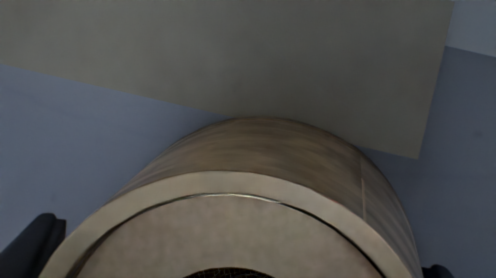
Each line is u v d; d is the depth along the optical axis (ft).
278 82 0.439
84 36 0.443
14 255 0.361
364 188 0.365
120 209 0.317
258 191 0.313
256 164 0.326
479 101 0.441
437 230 0.448
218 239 0.330
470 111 0.442
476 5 0.434
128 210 0.317
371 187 0.380
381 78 0.436
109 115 0.453
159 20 0.440
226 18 0.438
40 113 0.455
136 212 0.317
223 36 0.439
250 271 0.380
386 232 0.327
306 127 0.429
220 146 0.361
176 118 0.451
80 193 0.457
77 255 0.319
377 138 0.439
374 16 0.433
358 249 0.314
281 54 0.438
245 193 0.314
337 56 0.436
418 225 0.449
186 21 0.439
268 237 0.328
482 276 0.449
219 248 0.330
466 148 0.444
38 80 0.453
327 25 0.435
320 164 0.358
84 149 0.455
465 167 0.445
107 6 0.441
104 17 0.441
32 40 0.444
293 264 0.329
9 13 0.444
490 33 0.435
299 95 0.439
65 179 0.457
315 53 0.437
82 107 0.453
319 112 0.439
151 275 0.332
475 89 0.441
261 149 0.355
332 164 0.369
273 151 0.355
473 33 0.435
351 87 0.437
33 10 0.443
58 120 0.455
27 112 0.455
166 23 0.440
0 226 0.461
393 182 0.447
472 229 0.447
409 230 0.408
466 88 0.441
